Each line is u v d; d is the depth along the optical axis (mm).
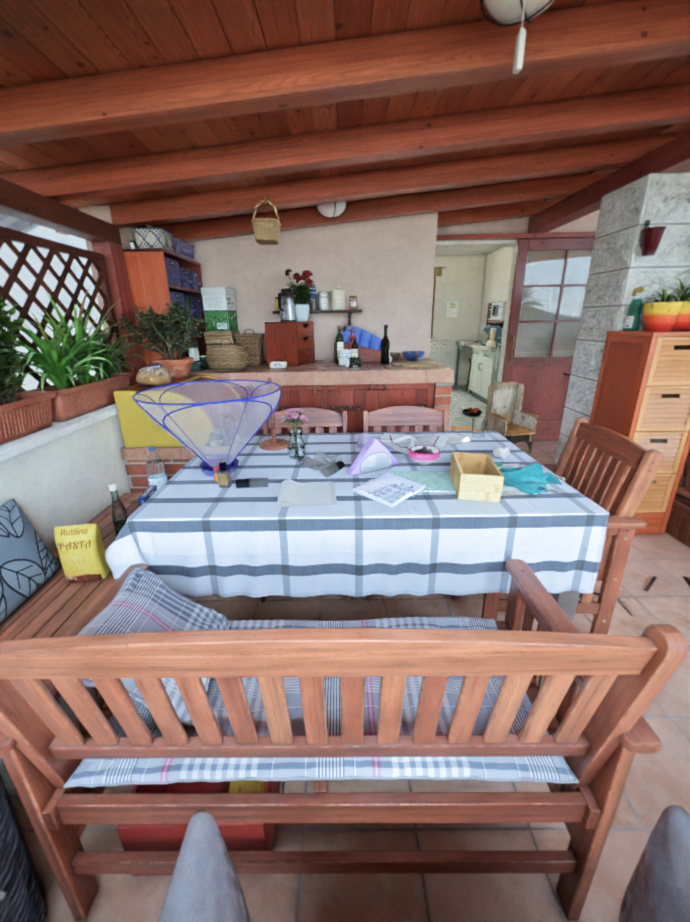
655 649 608
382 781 1214
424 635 606
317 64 1289
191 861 487
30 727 748
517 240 3840
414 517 1210
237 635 609
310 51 1278
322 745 785
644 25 1251
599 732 751
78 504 1844
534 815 819
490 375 6096
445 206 3039
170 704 715
